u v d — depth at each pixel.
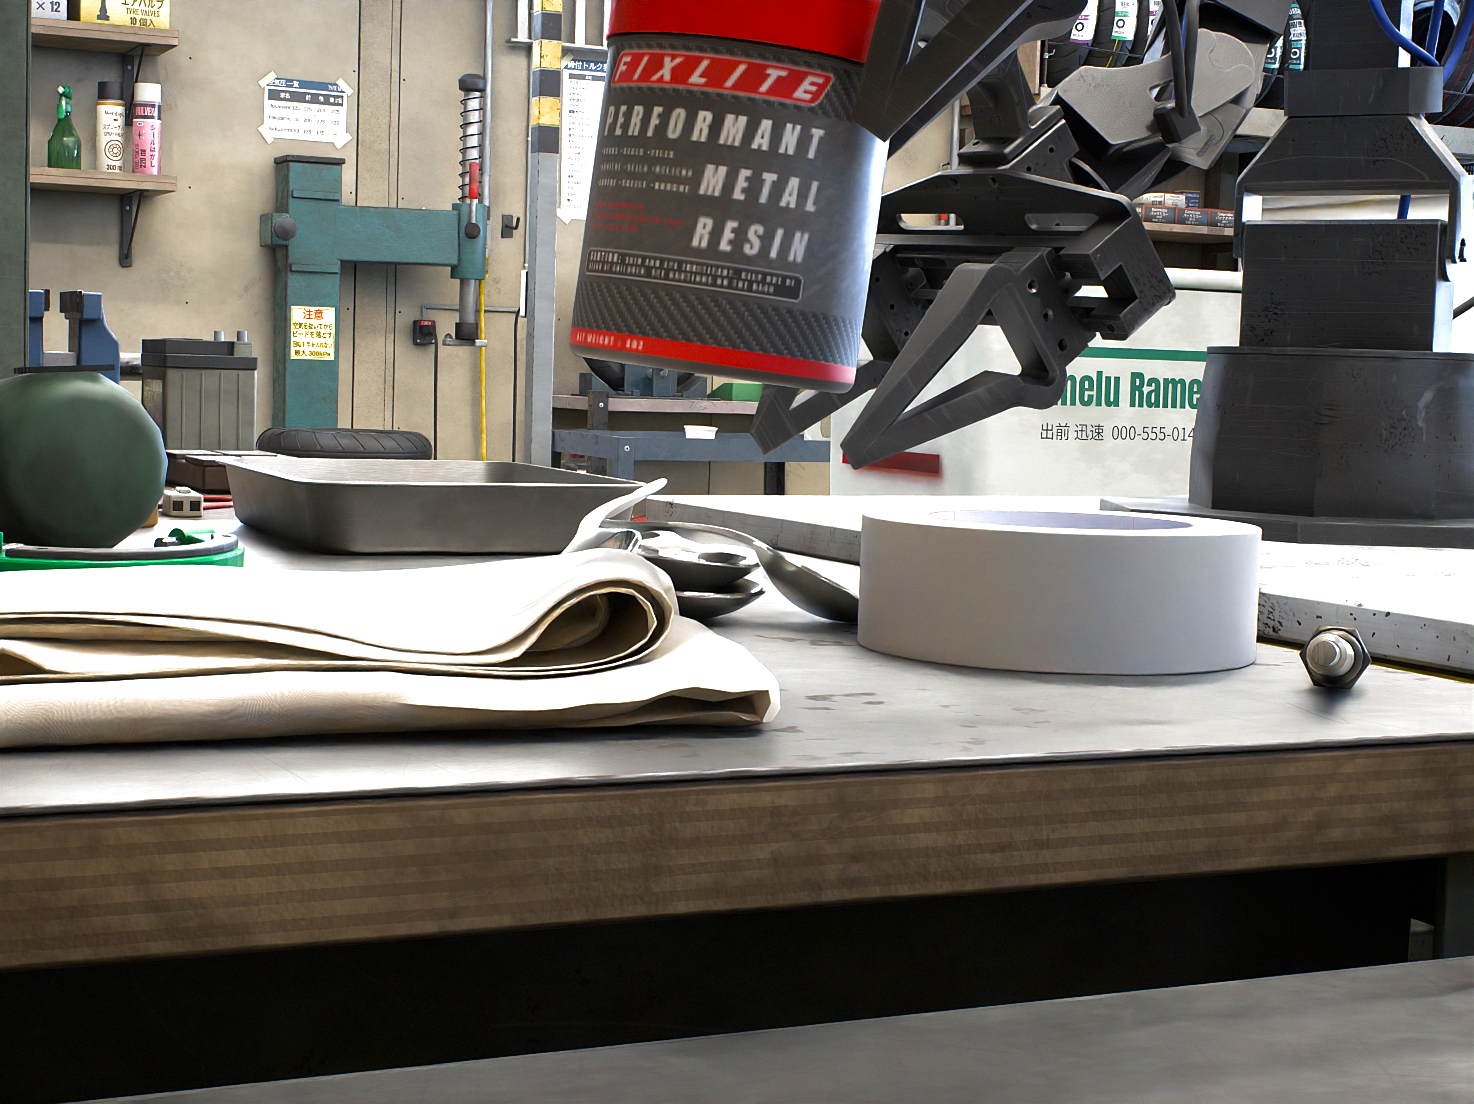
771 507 1.097
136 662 0.510
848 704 0.556
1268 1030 0.446
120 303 5.697
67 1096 0.464
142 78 5.674
